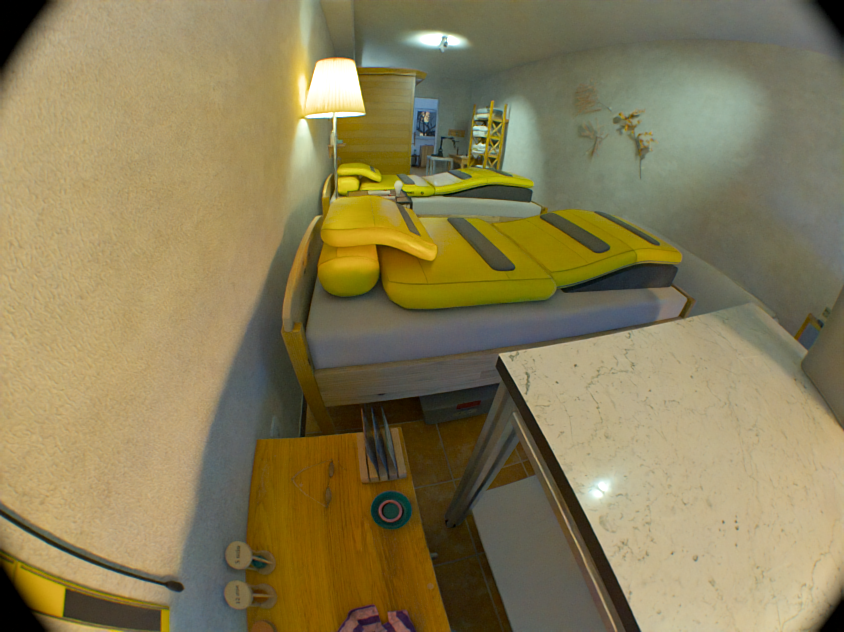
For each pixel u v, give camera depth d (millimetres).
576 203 2859
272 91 739
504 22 1822
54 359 109
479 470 493
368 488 560
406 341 843
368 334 801
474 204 2290
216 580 255
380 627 303
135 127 196
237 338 603
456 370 940
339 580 382
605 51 1749
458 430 1193
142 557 142
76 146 106
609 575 149
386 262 957
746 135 870
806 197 586
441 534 816
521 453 1104
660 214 1820
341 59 1074
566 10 1301
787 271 826
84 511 94
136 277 254
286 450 606
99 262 180
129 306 240
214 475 383
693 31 788
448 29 2186
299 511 488
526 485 771
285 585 348
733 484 181
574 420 283
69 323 134
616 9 1022
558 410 295
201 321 440
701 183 1364
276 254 972
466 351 936
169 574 169
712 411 278
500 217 2388
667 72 1258
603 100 2049
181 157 330
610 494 207
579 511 203
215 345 489
